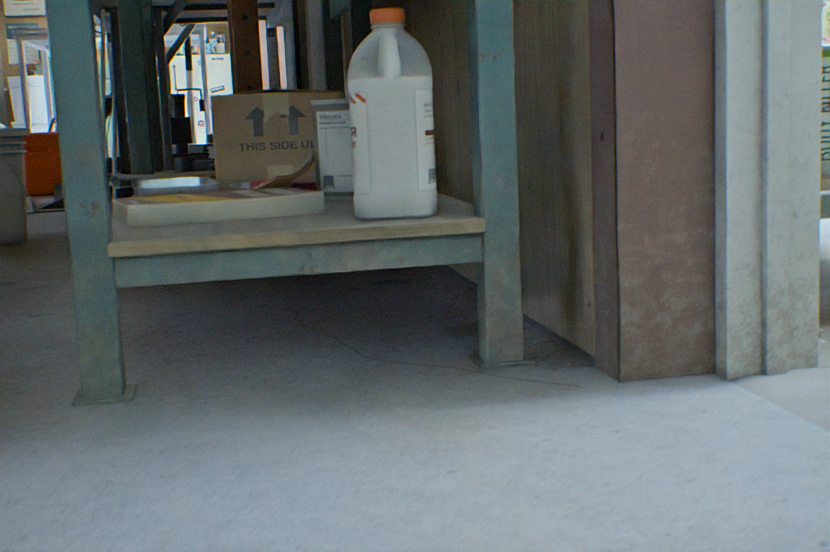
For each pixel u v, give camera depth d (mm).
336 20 3114
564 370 1423
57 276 2508
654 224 1326
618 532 884
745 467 1024
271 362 1544
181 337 1748
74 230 1335
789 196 1320
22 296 2239
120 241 1355
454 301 1959
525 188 1692
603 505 944
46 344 1741
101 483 1061
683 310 1349
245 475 1065
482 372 1432
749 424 1156
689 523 896
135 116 2472
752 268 1324
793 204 1322
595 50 1345
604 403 1260
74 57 1307
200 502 996
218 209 1552
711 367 1367
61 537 927
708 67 1311
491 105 1410
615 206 1316
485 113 1410
